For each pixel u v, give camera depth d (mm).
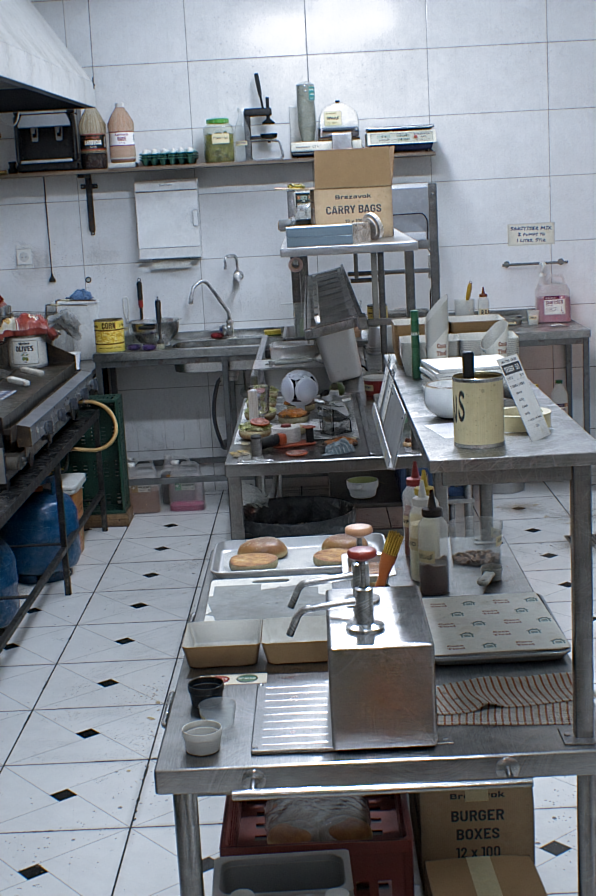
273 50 7329
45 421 5465
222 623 2583
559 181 7456
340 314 4582
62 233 7523
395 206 6834
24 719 4538
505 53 7326
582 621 2025
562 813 3676
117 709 4584
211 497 7626
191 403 7703
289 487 7772
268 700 2267
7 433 5064
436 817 2814
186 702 2301
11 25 5289
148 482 7243
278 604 2762
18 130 7184
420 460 4234
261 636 2607
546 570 5907
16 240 7532
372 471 6264
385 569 2632
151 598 5807
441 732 2121
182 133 7416
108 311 7605
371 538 3233
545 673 2345
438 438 2120
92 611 5669
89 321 7490
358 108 7386
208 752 2079
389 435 2578
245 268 7556
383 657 2031
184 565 6286
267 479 7786
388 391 2762
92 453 7178
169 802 3868
